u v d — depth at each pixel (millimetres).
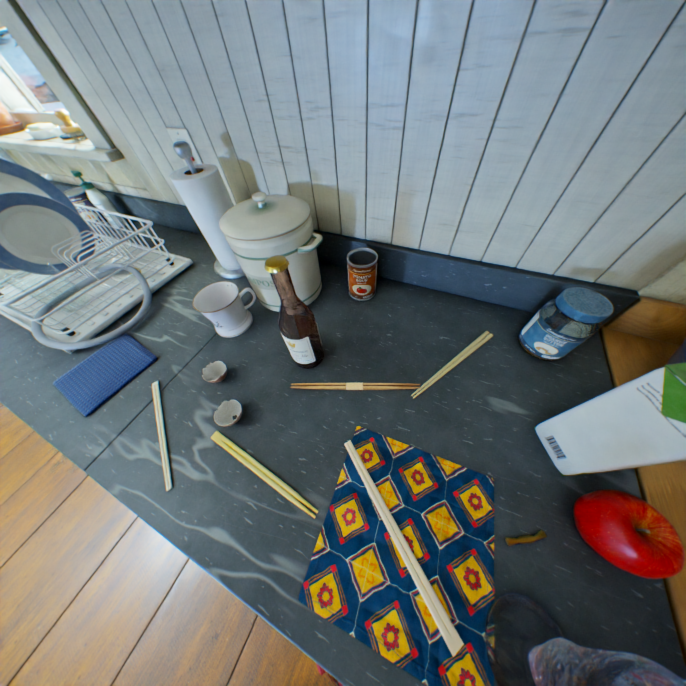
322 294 580
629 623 242
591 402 270
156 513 323
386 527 299
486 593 259
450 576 269
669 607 247
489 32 275
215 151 548
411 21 292
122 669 796
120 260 708
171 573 936
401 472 335
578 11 243
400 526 298
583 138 305
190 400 424
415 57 313
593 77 268
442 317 512
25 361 502
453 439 359
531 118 310
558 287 443
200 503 327
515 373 421
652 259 366
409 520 301
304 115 417
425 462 341
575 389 396
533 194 368
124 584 923
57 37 500
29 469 1207
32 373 481
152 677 782
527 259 442
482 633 242
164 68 457
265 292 499
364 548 287
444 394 404
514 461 337
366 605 259
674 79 249
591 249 389
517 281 467
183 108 502
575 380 406
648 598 251
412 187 432
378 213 496
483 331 482
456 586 264
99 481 351
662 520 239
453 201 421
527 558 275
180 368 468
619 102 274
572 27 251
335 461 350
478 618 249
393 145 396
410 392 410
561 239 396
